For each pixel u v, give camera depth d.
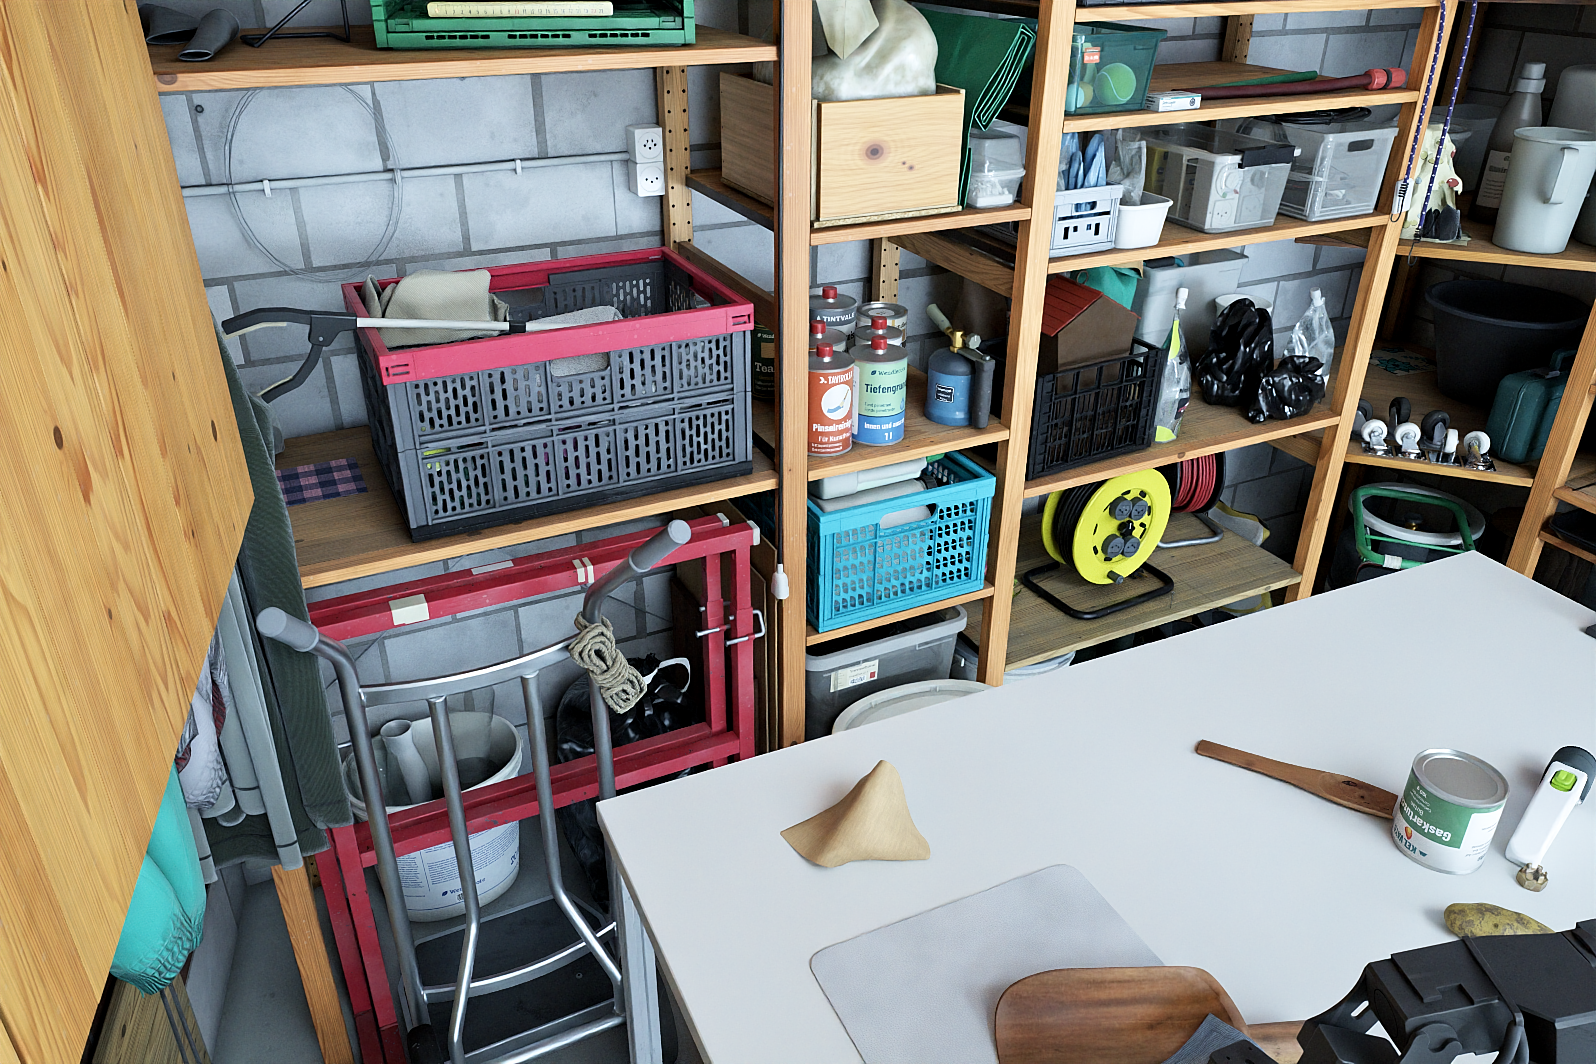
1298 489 3.351
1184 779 1.351
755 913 1.168
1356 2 1.984
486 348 1.583
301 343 1.962
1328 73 2.731
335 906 1.933
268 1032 2.057
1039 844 1.256
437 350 1.554
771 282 2.309
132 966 1.049
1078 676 1.529
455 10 1.506
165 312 1.056
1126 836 1.268
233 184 1.808
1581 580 2.753
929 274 2.468
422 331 1.737
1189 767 1.370
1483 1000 0.633
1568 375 2.422
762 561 2.002
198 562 1.064
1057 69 1.776
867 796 1.228
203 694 1.252
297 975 2.166
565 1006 2.103
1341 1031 0.680
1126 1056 1.011
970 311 2.328
